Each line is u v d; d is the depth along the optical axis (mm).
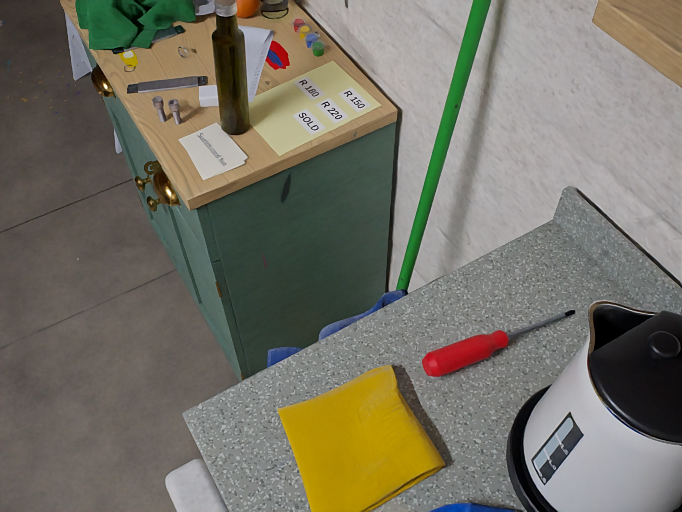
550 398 671
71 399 1793
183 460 1693
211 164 1158
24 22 2730
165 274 2017
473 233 1213
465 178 1156
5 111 2435
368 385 801
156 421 1753
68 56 2606
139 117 1232
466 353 800
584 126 855
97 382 1820
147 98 1261
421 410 792
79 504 1638
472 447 765
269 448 769
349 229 1426
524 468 727
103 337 1898
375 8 1184
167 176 1279
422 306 873
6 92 2493
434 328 854
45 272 2029
